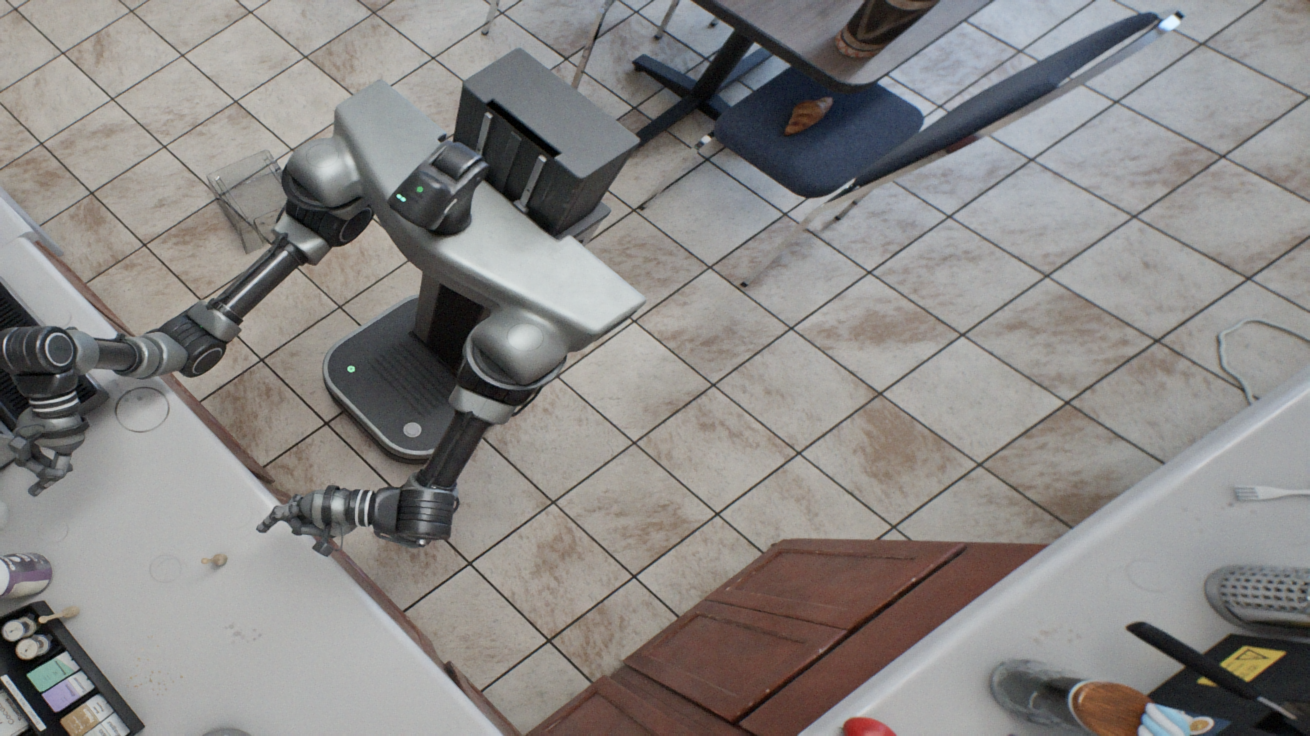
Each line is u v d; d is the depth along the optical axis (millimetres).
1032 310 2012
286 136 2366
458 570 1947
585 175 772
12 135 2455
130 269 2277
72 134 2436
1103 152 2119
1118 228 2057
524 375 893
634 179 2220
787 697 1152
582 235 975
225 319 1110
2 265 1285
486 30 2382
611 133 783
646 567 1909
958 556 1217
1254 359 1935
